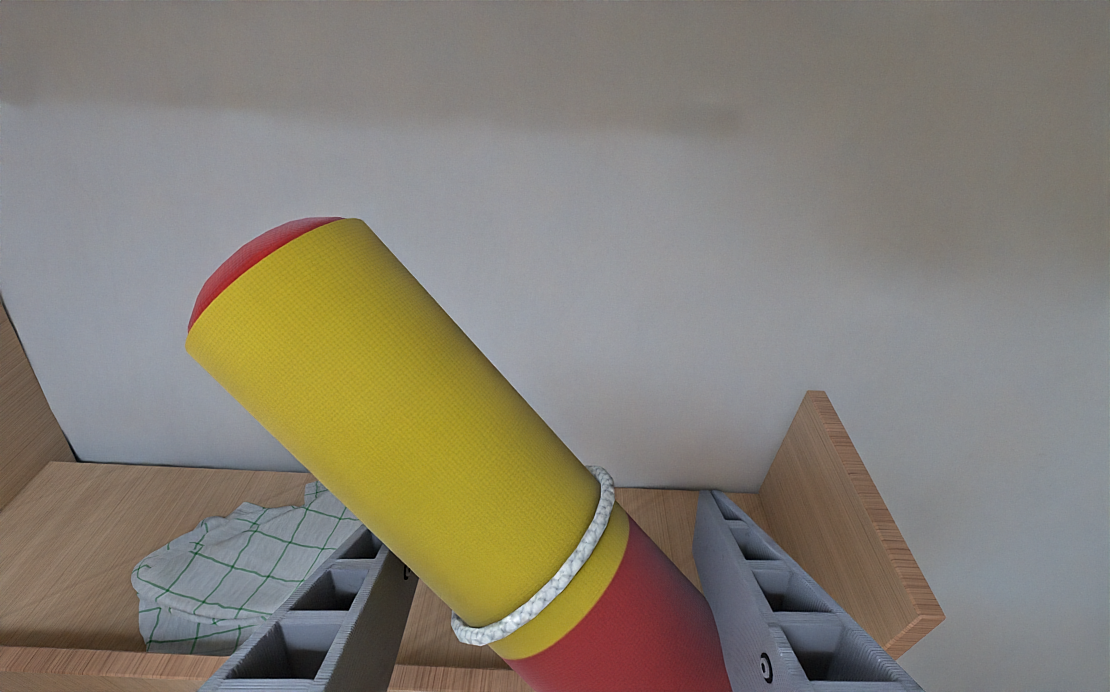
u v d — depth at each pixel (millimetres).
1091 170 360
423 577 81
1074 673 623
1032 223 384
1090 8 307
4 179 408
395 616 88
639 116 355
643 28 325
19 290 450
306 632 71
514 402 85
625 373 456
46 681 345
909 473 486
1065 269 401
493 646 84
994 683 641
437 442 74
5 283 448
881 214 386
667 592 87
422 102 358
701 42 328
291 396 71
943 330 426
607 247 410
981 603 573
